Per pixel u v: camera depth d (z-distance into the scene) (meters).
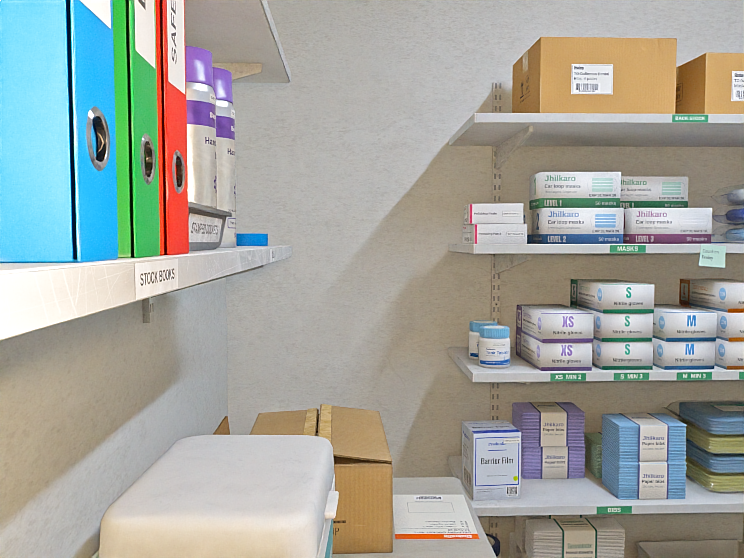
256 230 1.948
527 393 2.000
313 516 0.698
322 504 0.769
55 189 0.282
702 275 1.997
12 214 0.282
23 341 0.729
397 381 1.986
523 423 1.774
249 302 1.959
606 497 1.662
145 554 0.671
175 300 1.376
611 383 2.007
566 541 1.729
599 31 1.947
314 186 1.946
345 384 1.982
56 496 0.810
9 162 0.281
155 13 0.401
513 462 1.646
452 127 1.949
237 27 0.952
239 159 1.935
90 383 0.919
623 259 1.987
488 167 1.959
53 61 0.279
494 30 1.937
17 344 0.716
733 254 1.996
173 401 1.357
